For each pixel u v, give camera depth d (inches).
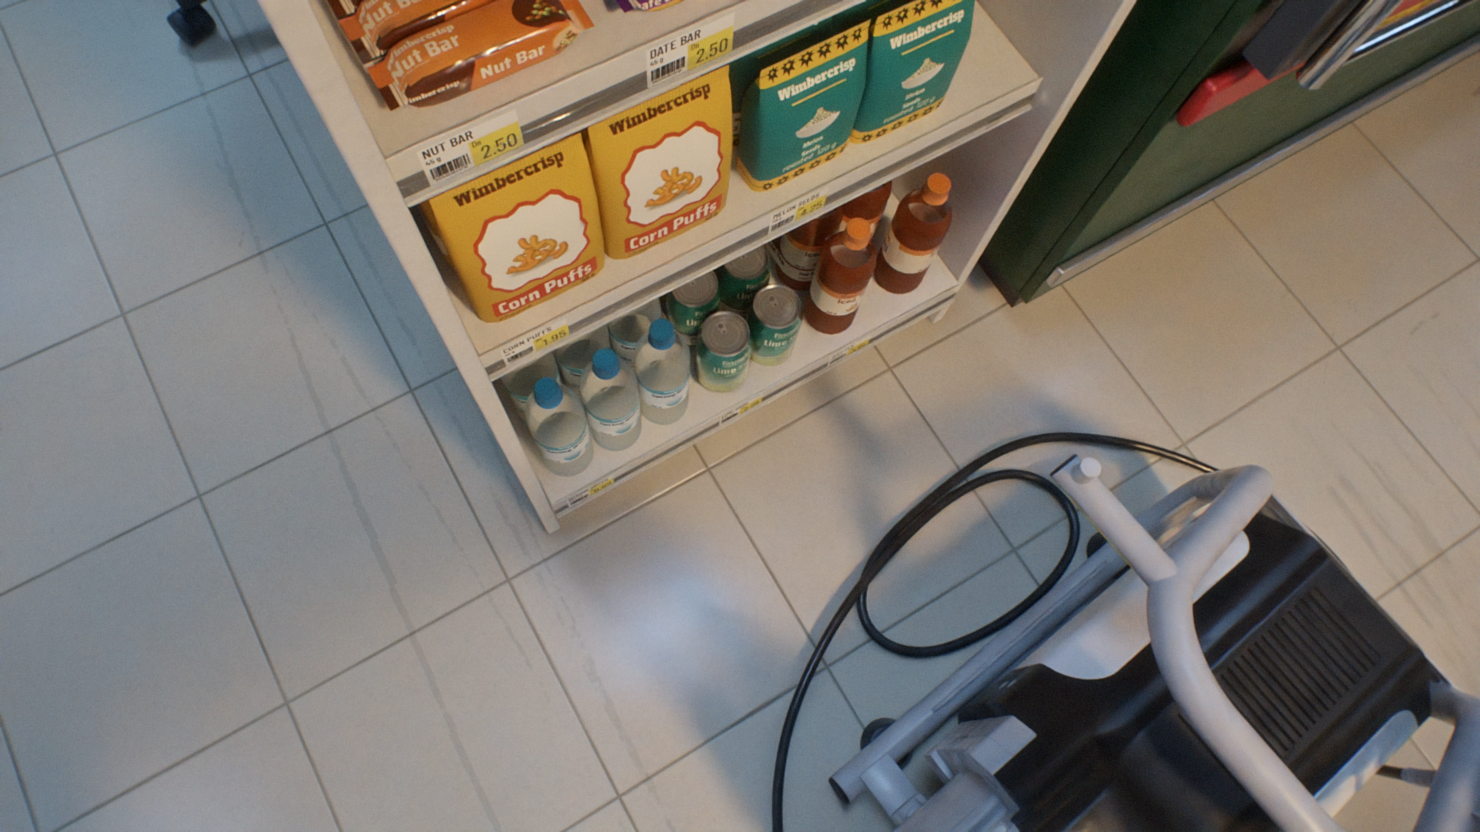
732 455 51.38
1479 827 31.67
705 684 47.27
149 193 55.22
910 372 53.51
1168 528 48.87
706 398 46.53
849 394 52.89
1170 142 38.89
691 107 28.18
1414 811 46.72
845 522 50.39
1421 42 47.65
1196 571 33.15
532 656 47.36
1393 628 36.18
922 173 47.51
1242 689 35.13
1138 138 37.96
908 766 46.38
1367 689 35.42
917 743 44.95
